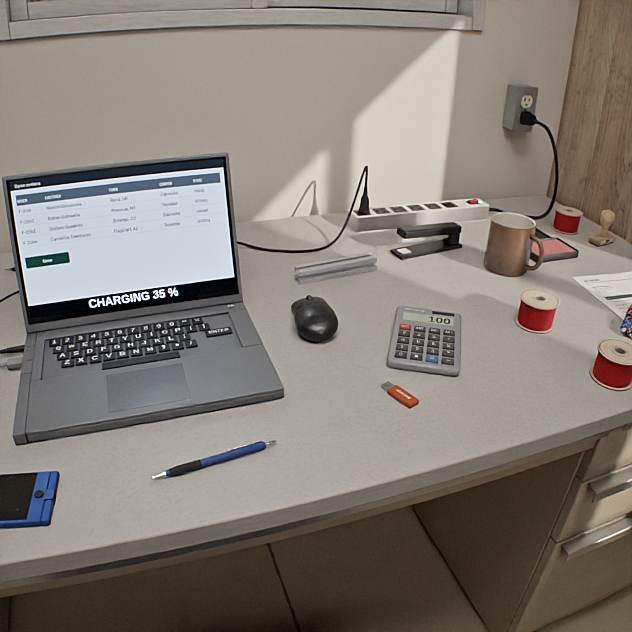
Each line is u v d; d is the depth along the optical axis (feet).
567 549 3.025
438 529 4.432
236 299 2.935
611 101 4.012
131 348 2.571
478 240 3.885
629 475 2.848
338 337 2.799
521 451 2.206
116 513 1.830
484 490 3.705
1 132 3.264
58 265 2.616
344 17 3.602
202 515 1.846
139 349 2.560
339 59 3.761
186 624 3.932
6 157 3.347
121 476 1.975
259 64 3.608
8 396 2.318
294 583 4.287
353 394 2.425
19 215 2.513
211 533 1.843
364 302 3.101
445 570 4.405
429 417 2.306
